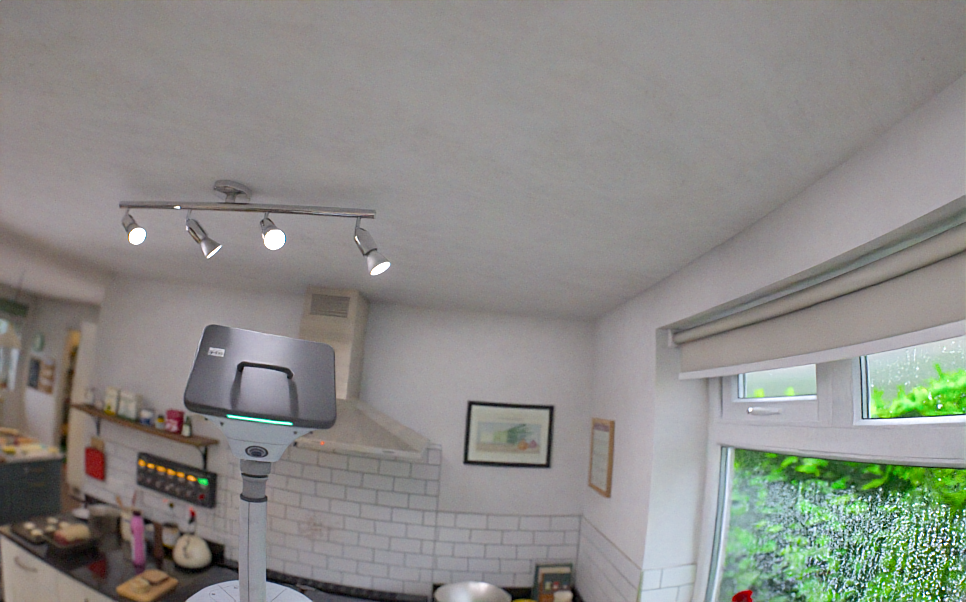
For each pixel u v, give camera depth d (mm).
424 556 1717
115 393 1686
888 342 506
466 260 1296
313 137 675
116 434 1731
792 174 634
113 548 1304
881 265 519
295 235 1169
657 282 1365
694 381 1308
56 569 945
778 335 826
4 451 1657
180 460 1742
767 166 628
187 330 1928
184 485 1647
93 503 1580
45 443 3588
